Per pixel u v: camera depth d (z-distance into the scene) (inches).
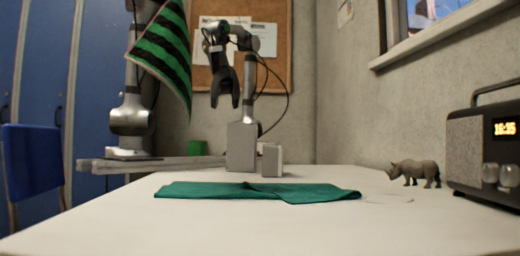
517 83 16.49
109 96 59.69
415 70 35.49
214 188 24.76
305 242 12.39
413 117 35.85
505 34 21.84
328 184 28.82
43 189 39.23
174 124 77.80
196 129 78.08
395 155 39.85
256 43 54.47
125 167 33.81
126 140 35.50
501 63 22.40
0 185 57.26
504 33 21.94
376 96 45.99
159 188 24.73
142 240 11.92
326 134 70.80
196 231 13.57
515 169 14.15
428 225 14.46
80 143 58.87
